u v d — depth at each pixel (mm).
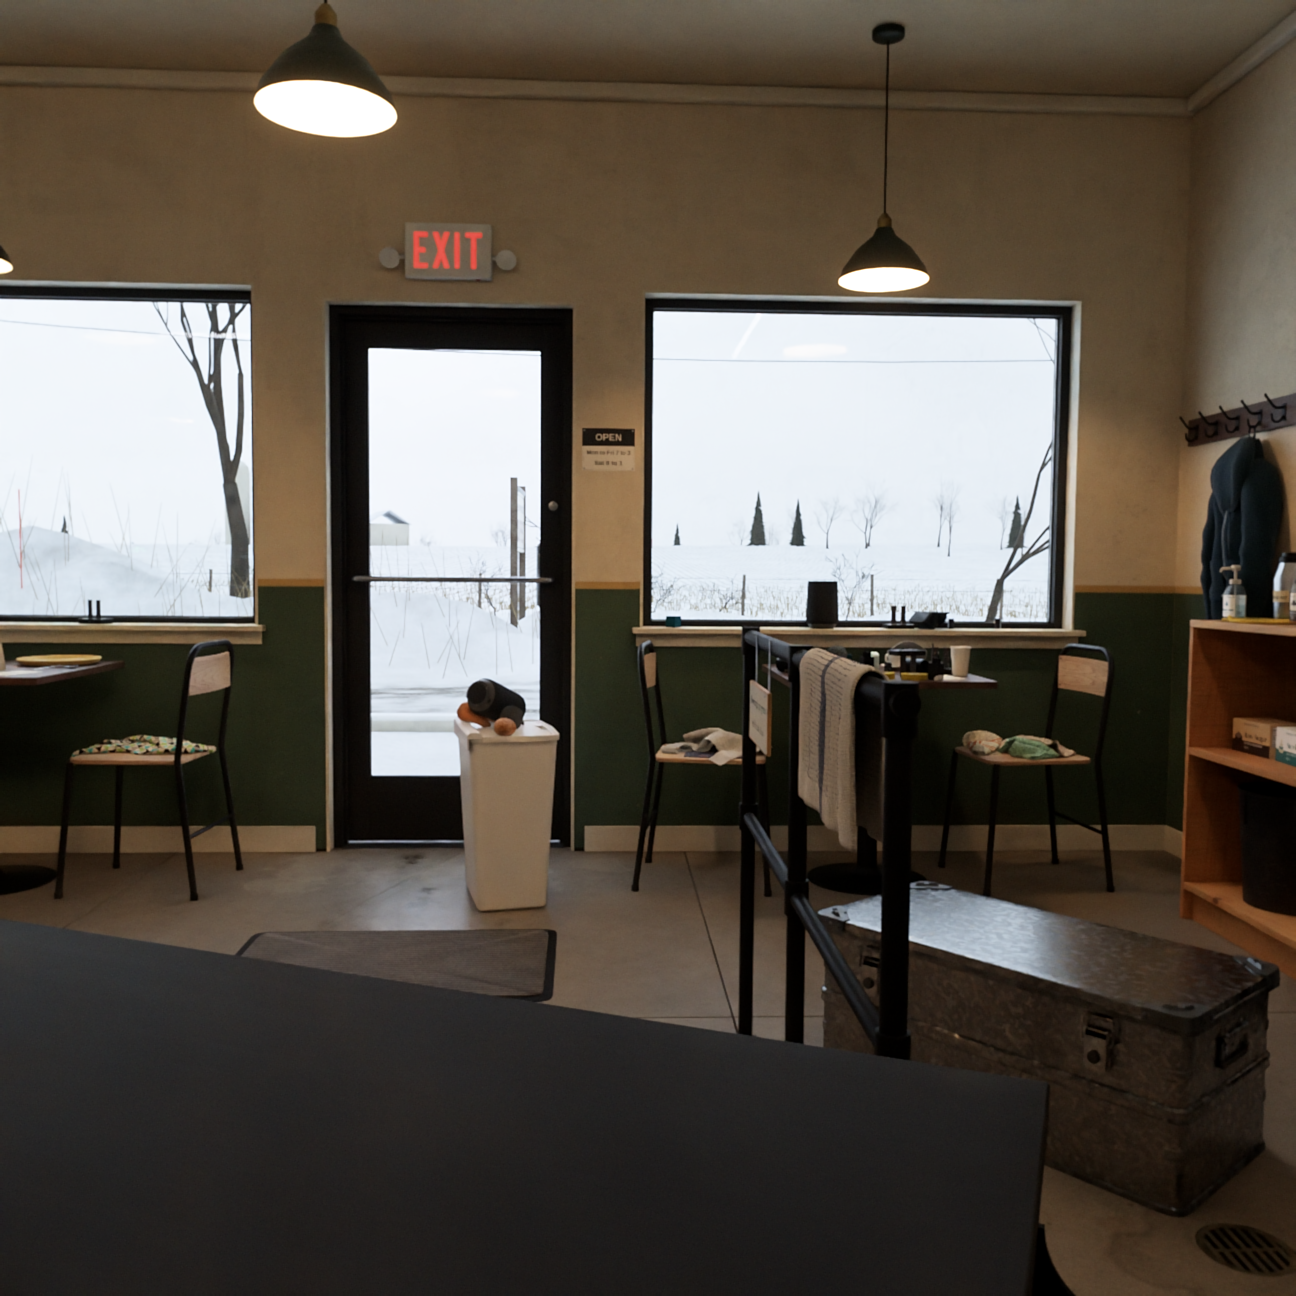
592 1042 575
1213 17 3778
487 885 3687
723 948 3360
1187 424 4472
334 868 4223
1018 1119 498
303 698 4435
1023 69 4178
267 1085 524
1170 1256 1856
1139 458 4523
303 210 4325
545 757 3690
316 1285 378
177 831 4433
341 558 4499
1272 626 3204
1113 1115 2043
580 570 4453
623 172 4368
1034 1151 470
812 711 1714
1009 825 4583
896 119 4401
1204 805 3669
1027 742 4051
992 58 4091
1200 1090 1994
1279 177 3872
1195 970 2174
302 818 4463
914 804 4567
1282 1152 2195
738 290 4414
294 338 4352
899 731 1292
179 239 4311
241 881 4037
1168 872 4269
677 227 4390
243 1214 419
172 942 3372
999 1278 385
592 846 4508
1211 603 4065
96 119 4272
